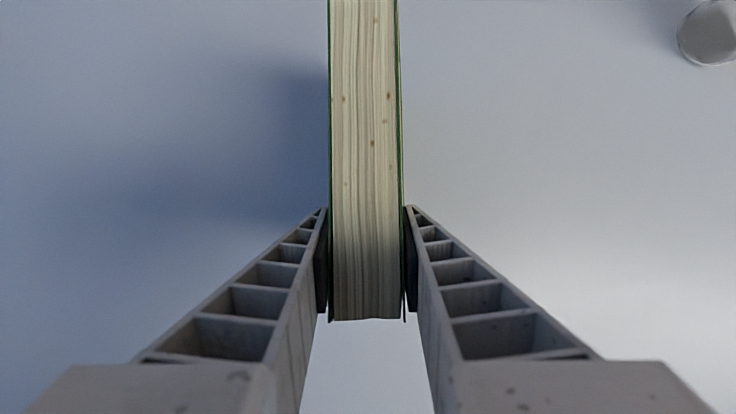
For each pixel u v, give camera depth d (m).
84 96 0.283
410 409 0.237
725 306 0.221
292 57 0.267
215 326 0.059
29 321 0.272
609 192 0.234
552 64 0.245
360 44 0.094
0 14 0.298
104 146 0.278
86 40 0.287
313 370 0.246
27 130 0.286
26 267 0.276
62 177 0.279
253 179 0.262
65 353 0.267
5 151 0.287
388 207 0.090
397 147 0.092
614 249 0.231
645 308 0.226
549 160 0.240
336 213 0.091
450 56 0.253
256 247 0.258
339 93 0.093
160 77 0.277
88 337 0.266
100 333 0.265
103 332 0.265
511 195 0.241
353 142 0.092
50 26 0.292
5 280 0.277
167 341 0.054
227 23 0.275
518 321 0.058
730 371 0.218
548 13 0.248
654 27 0.240
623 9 0.243
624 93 0.238
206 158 0.267
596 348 0.228
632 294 0.228
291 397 0.059
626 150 0.235
